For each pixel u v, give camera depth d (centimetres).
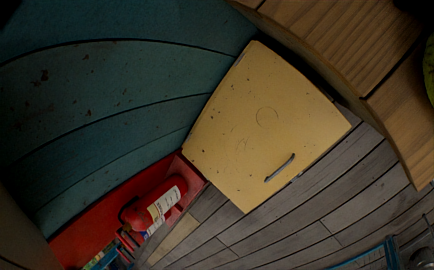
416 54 6.4
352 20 8.6
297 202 118.7
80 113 18.8
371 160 82.5
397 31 6.4
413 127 10.2
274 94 44.4
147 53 21.6
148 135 43.8
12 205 9.6
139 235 72.6
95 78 16.9
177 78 34.5
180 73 33.8
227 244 176.5
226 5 22.8
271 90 44.2
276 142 50.9
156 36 19.7
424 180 11.2
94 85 17.7
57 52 8.3
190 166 71.4
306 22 10.8
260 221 141.7
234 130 54.9
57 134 16.6
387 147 73.9
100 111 22.7
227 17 26.6
